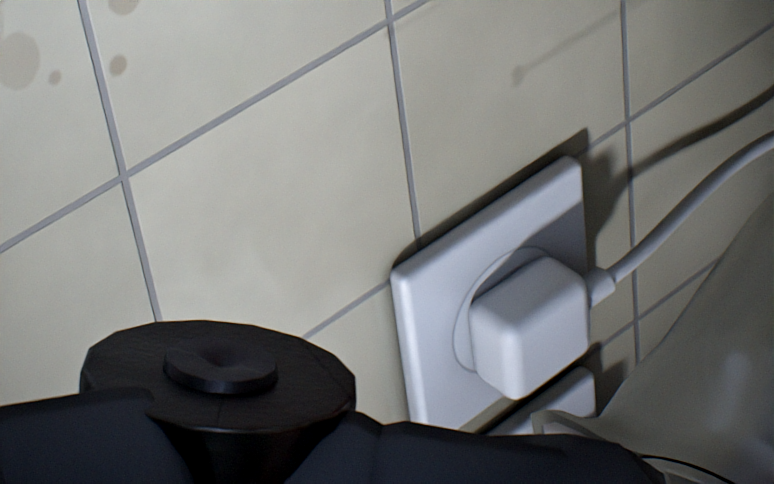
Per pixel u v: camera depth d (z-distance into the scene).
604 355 0.727
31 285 0.525
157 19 0.516
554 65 0.636
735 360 0.340
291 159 0.572
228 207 0.563
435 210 0.626
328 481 0.074
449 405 0.657
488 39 0.608
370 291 0.621
